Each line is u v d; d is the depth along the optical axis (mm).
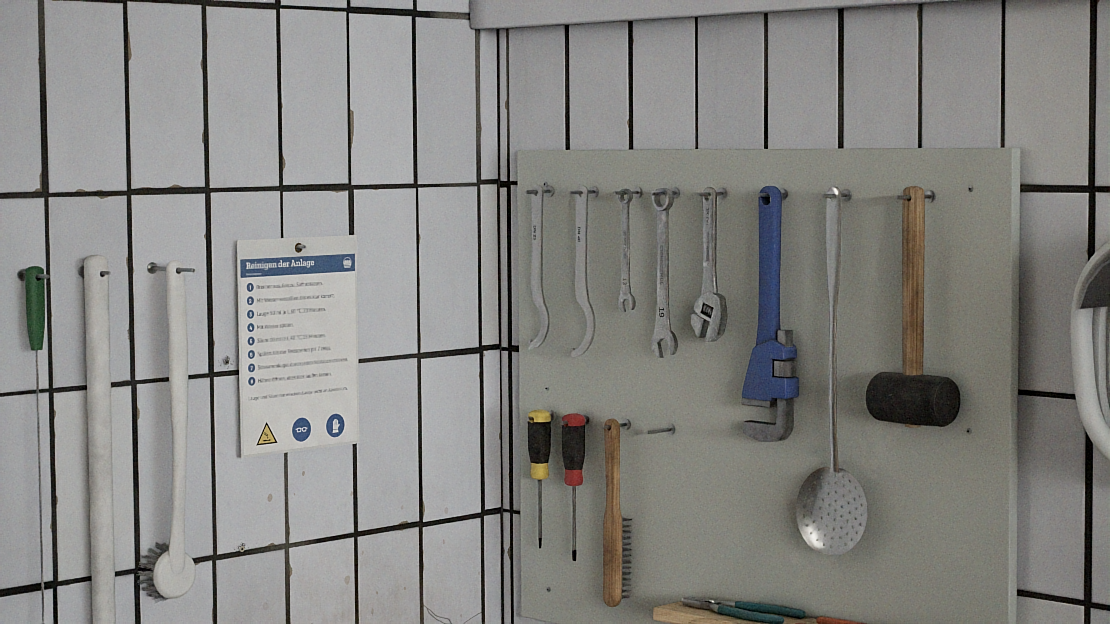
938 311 2790
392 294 3242
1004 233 2715
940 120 2808
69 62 2839
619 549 3161
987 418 2748
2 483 2799
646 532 3166
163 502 2974
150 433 2954
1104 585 2680
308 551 3154
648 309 3138
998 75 2743
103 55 2875
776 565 3000
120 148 2899
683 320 3093
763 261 2939
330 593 3186
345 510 3198
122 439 2923
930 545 2820
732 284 3026
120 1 2891
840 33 2913
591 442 3233
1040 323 2722
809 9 2921
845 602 2921
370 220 3205
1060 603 2726
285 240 3078
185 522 3001
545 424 3255
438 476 3323
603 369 3207
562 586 3292
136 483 2945
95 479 2853
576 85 3254
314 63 3119
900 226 2824
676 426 3114
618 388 3188
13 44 2781
